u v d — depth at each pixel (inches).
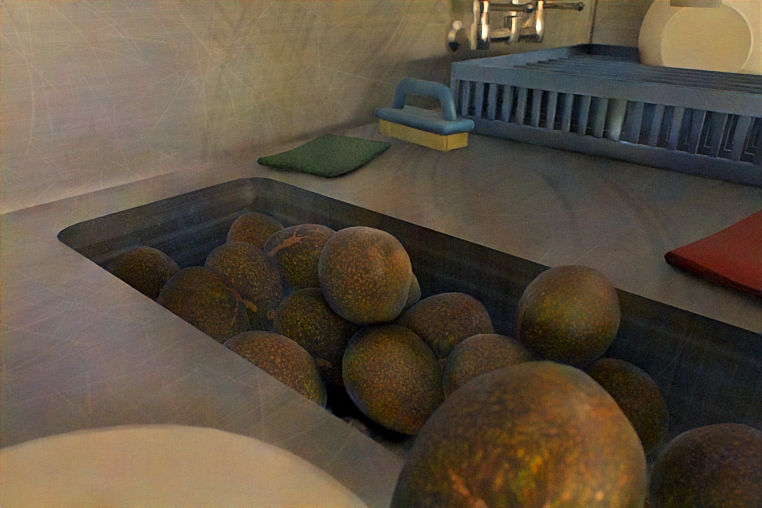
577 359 15.66
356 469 10.46
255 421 11.60
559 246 19.56
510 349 15.22
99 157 23.94
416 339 16.96
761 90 30.29
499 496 7.01
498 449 7.13
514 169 27.81
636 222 21.62
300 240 22.38
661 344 16.51
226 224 26.44
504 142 32.65
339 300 17.01
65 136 22.68
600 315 15.14
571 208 22.94
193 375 12.95
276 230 25.32
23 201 22.13
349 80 33.69
